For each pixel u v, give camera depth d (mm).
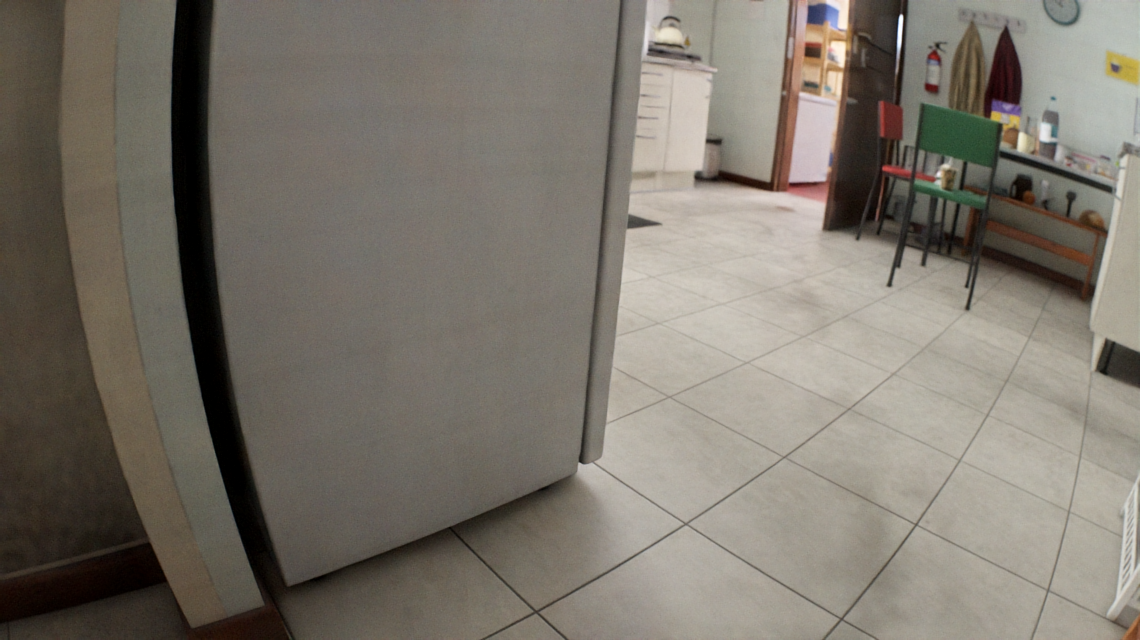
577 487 1109
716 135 4775
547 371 953
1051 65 2780
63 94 349
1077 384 1656
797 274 2545
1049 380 1678
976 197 2370
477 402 877
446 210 740
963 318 2211
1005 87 3032
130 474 495
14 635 487
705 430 1327
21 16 382
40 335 526
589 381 1041
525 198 816
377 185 665
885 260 2979
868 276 2641
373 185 662
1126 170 1525
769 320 1995
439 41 650
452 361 823
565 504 1059
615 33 819
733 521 1037
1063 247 2899
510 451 956
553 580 880
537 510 1037
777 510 1069
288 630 703
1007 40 2910
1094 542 895
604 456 1210
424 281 752
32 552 548
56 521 578
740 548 969
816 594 860
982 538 961
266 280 608
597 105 843
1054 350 1954
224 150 528
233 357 605
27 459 534
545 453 1014
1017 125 2823
